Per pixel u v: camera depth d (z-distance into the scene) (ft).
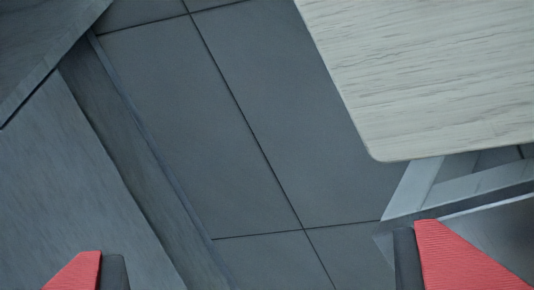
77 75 5.443
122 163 5.595
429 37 1.864
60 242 4.907
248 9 5.156
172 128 5.695
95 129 5.486
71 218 4.975
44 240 4.839
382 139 2.007
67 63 5.404
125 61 5.578
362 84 1.961
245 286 6.101
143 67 5.557
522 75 1.837
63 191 4.962
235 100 5.467
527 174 2.565
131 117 5.687
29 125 4.865
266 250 5.905
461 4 1.811
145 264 5.286
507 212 2.534
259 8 5.132
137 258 5.251
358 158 5.374
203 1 5.223
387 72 1.930
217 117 5.553
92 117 5.482
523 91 1.852
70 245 4.949
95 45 5.552
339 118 5.292
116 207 5.194
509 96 1.867
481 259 0.376
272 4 5.096
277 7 5.094
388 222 2.724
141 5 5.362
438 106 1.928
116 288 0.390
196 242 5.927
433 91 1.916
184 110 5.605
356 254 5.694
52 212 4.896
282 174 5.594
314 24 1.933
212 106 5.528
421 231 0.393
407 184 2.815
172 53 5.447
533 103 1.857
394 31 1.883
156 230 5.712
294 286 5.969
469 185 2.665
